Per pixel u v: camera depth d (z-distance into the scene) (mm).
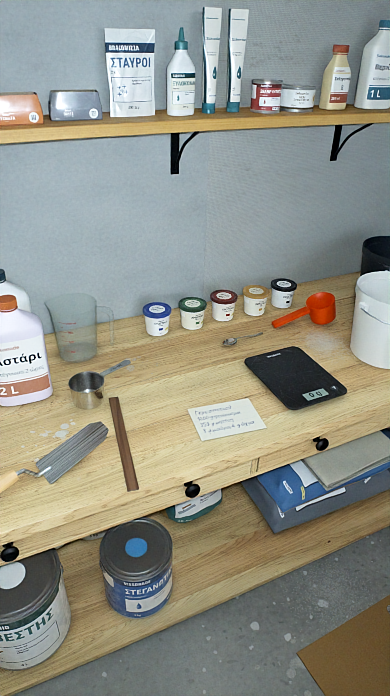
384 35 1234
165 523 1597
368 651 1412
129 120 1034
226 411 1099
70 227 1249
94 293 1373
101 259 1330
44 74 1051
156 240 1372
